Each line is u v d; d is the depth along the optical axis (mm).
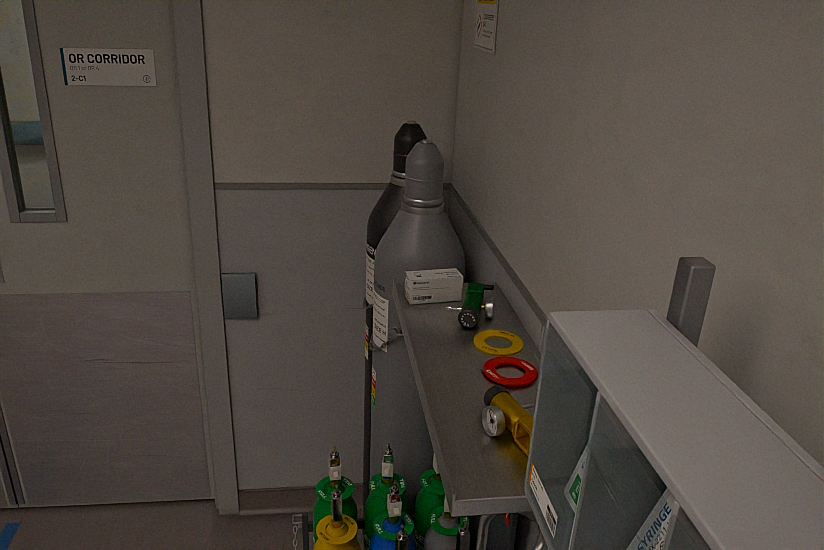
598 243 971
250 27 1778
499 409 975
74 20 1771
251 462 2331
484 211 1628
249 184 1942
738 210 644
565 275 1103
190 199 1928
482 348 1228
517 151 1354
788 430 577
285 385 2226
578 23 1028
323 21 1797
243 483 2362
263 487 2381
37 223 1971
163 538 2276
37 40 1773
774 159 591
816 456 544
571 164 1069
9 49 3939
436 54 1870
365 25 1815
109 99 1862
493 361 1180
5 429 2223
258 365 2183
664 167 782
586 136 1007
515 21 1351
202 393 2271
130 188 1967
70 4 1754
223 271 2040
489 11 1535
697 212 715
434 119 1942
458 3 1824
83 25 1779
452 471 910
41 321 2092
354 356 2217
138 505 2416
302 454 2346
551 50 1149
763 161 606
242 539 2289
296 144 1918
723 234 669
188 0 1721
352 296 2130
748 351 632
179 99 1847
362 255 2079
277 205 1980
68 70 1816
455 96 1923
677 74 749
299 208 1993
